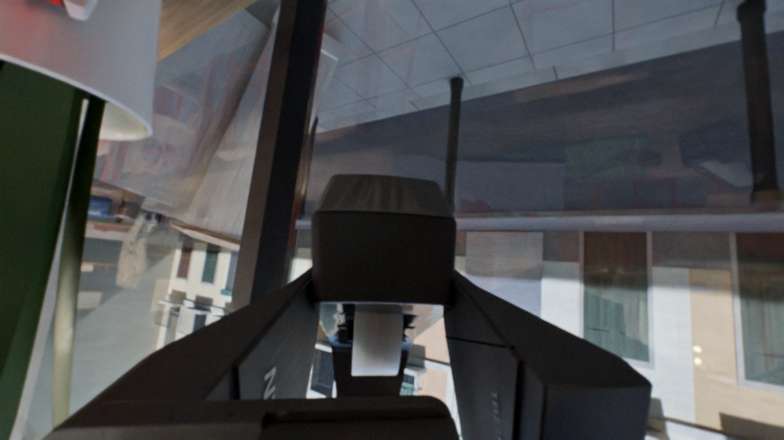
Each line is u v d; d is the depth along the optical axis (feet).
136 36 0.829
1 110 0.702
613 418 0.195
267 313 0.276
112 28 0.768
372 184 0.427
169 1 1.064
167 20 1.152
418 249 0.374
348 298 0.337
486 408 0.271
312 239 0.374
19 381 0.749
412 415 0.170
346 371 0.641
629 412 0.195
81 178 0.856
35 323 0.783
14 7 0.637
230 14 1.097
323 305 0.349
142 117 0.851
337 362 0.635
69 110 0.782
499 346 0.243
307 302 0.354
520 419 0.219
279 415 0.166
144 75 0.861
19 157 0.722
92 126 0.872
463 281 0.364
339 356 0.631
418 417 0.171
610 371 0.203
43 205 0.739
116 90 0.771
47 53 0.662
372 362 0.435
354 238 0.370
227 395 0.199
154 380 0.188
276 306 0.291
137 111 0.830
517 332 0.250
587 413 0.193
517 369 0.217
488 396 0.266
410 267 0.361
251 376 0.223
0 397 0.709
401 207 0.401
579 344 0.234
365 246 0.367
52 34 0.671
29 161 0.731
